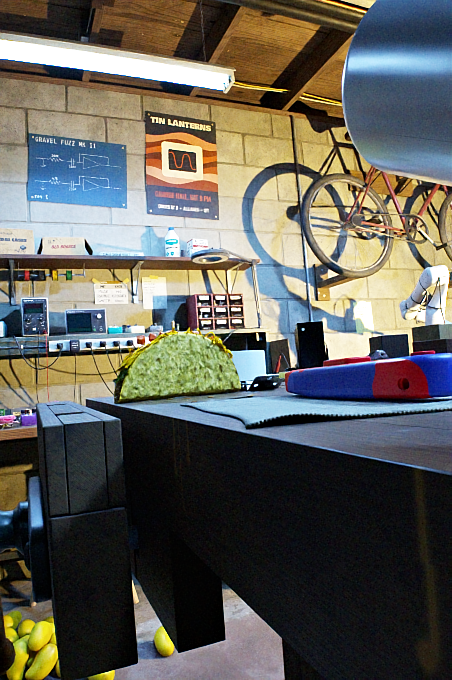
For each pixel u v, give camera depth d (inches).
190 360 20.16
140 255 94.10
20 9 85.27
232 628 65.65
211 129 110.37
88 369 95.80
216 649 60.66
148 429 13.11
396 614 4.26
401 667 4.21
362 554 4.70
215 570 8.68
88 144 99.41
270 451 6.46
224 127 111.85
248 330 98.18
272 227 114.33
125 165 102.01
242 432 7.31
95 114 100.73
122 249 100.43
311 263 117.53
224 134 111.70
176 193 105.81
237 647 60.79
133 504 15.88
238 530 7.60
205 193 108.41
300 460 5.75
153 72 82.93
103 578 10.94
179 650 11.44
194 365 20.28
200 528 9.36
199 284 106.17
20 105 95.00
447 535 3.70
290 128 118.75
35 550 13.32
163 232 104.09
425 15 5.24
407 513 4.11
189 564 11.72
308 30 97.49
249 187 112.94
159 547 12.61
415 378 9.13
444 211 117.64
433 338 29.63
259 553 6.91
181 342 19.92
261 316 100.74
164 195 104.73
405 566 4.14
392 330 125.20
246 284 110.47
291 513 6.00
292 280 115.08
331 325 118.18
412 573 4.06
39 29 91.05
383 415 7.75
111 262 93.28
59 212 96.22
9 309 91.23
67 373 94.22
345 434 6.16
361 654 4.75
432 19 5.15
